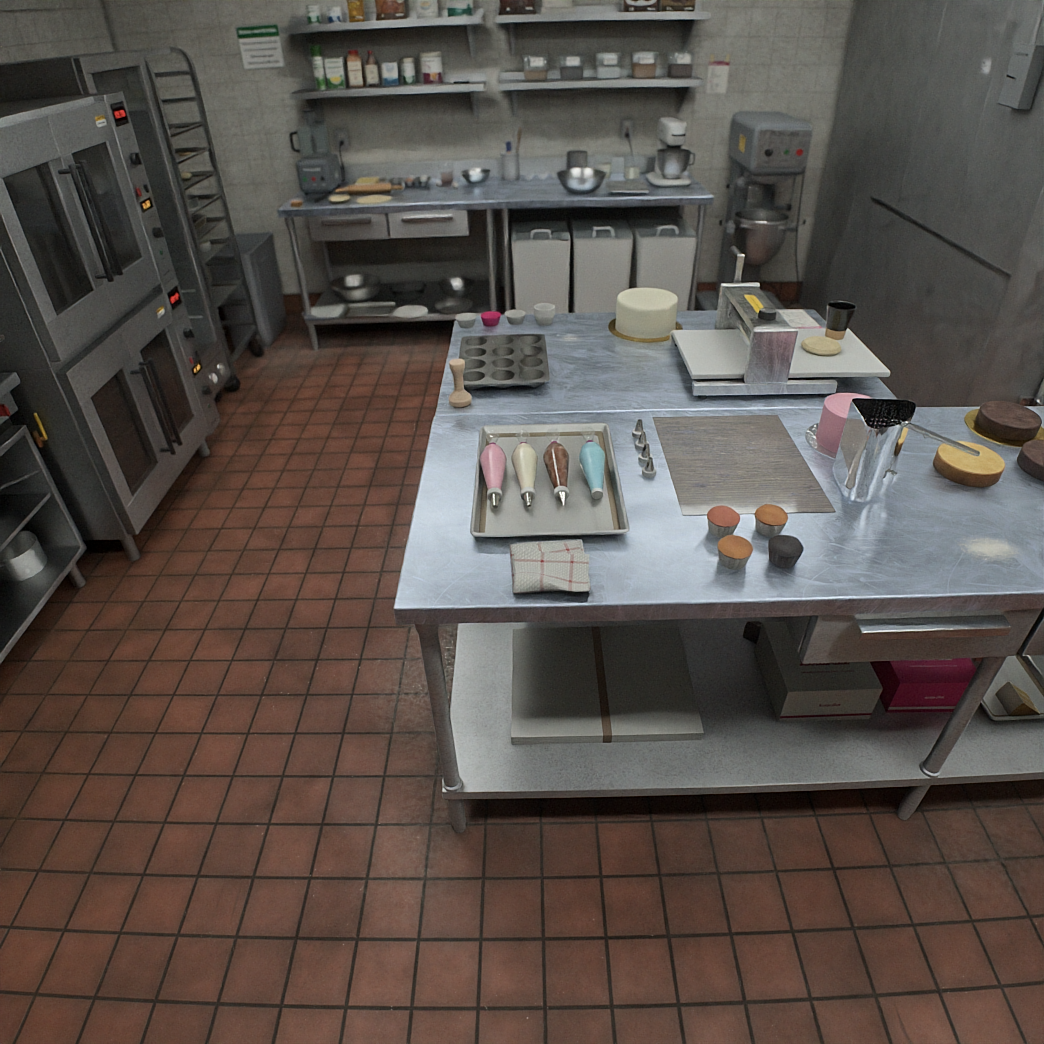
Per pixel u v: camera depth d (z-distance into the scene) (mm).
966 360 3052
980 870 1728
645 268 4078
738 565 1343
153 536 2969
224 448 3550
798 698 1809
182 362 3083
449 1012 1522
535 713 1879
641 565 1371
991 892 1681
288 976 1586
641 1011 1512
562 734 1822
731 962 1587
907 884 1712
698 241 4092
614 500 1537
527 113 4292
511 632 2166
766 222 4108
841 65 4107
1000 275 2789
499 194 4049
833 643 1367
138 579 2745
